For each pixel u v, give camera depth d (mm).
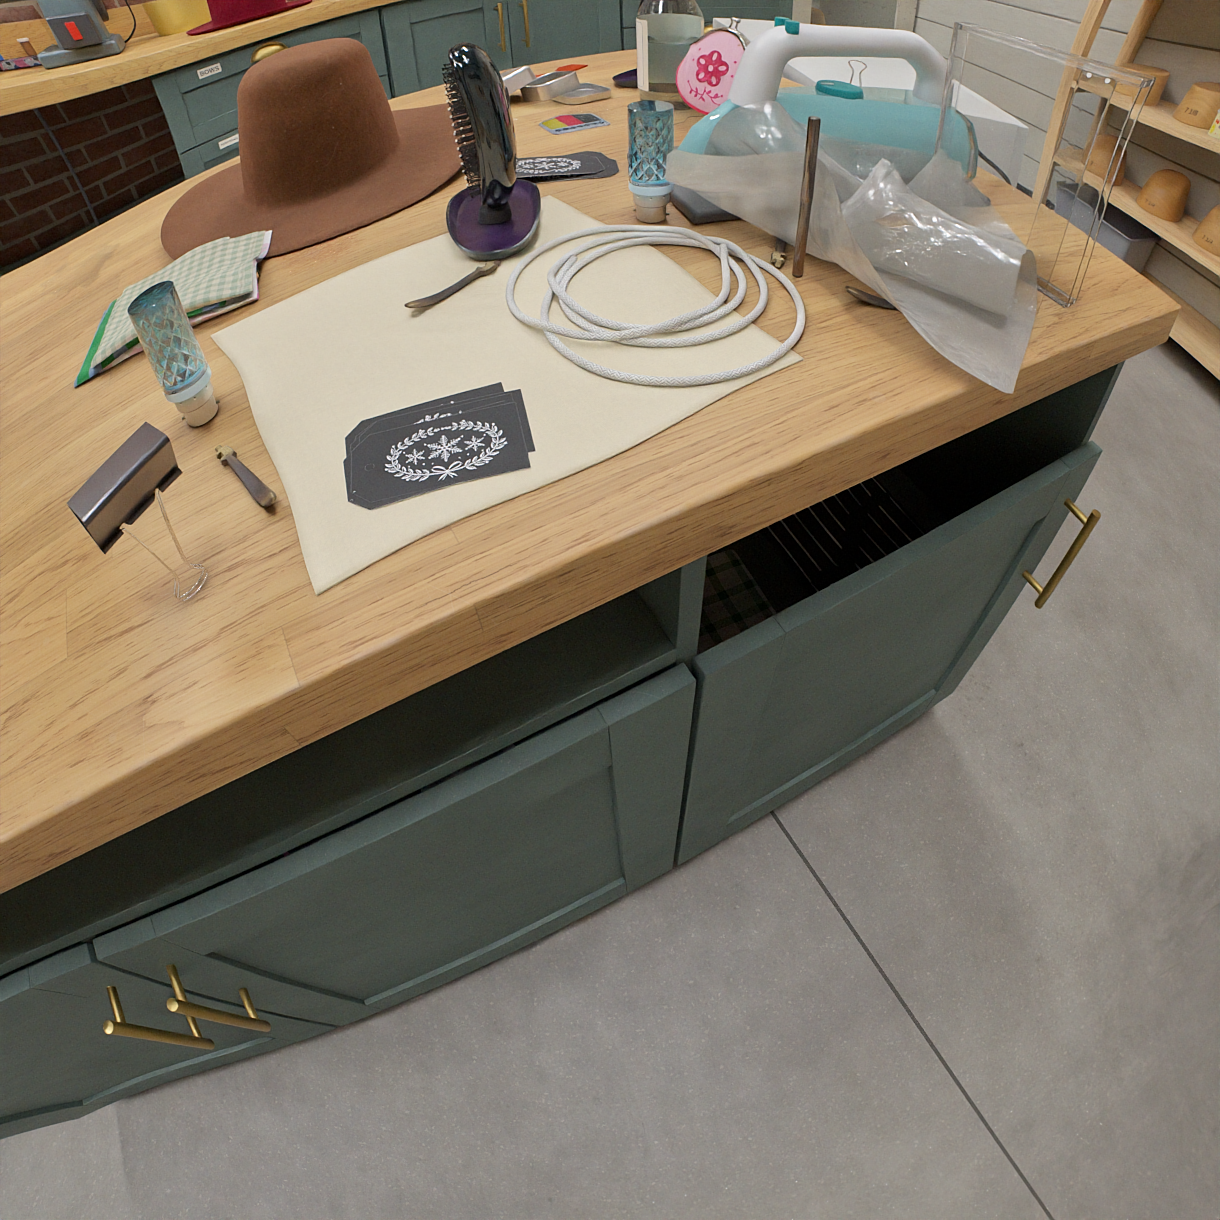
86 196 1621
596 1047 872
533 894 746
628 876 856
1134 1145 695
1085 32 1371
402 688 323
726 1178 750
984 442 781
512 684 490
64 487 366
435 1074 845
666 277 442
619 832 699
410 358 403
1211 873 914
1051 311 436
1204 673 1141
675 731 563
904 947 929
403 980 787
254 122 487
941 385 381
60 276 585
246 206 569
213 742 279
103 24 1205
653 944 954
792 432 358
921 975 902
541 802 558
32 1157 709
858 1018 876
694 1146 783
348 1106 804
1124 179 1725
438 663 323
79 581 321
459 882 607
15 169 1498
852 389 378
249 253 498
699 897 991
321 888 464
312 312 442
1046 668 1173
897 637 717
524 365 393
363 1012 803
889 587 576
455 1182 745
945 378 385
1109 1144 700
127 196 1761
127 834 423
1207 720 1083
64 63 1161
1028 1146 717
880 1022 869
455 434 360
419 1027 884
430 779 464
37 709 276
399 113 707
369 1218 698
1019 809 1033
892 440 380
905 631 717
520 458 348
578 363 387
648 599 512
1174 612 1226
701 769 672
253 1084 806
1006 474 770
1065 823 1011
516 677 493
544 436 359
